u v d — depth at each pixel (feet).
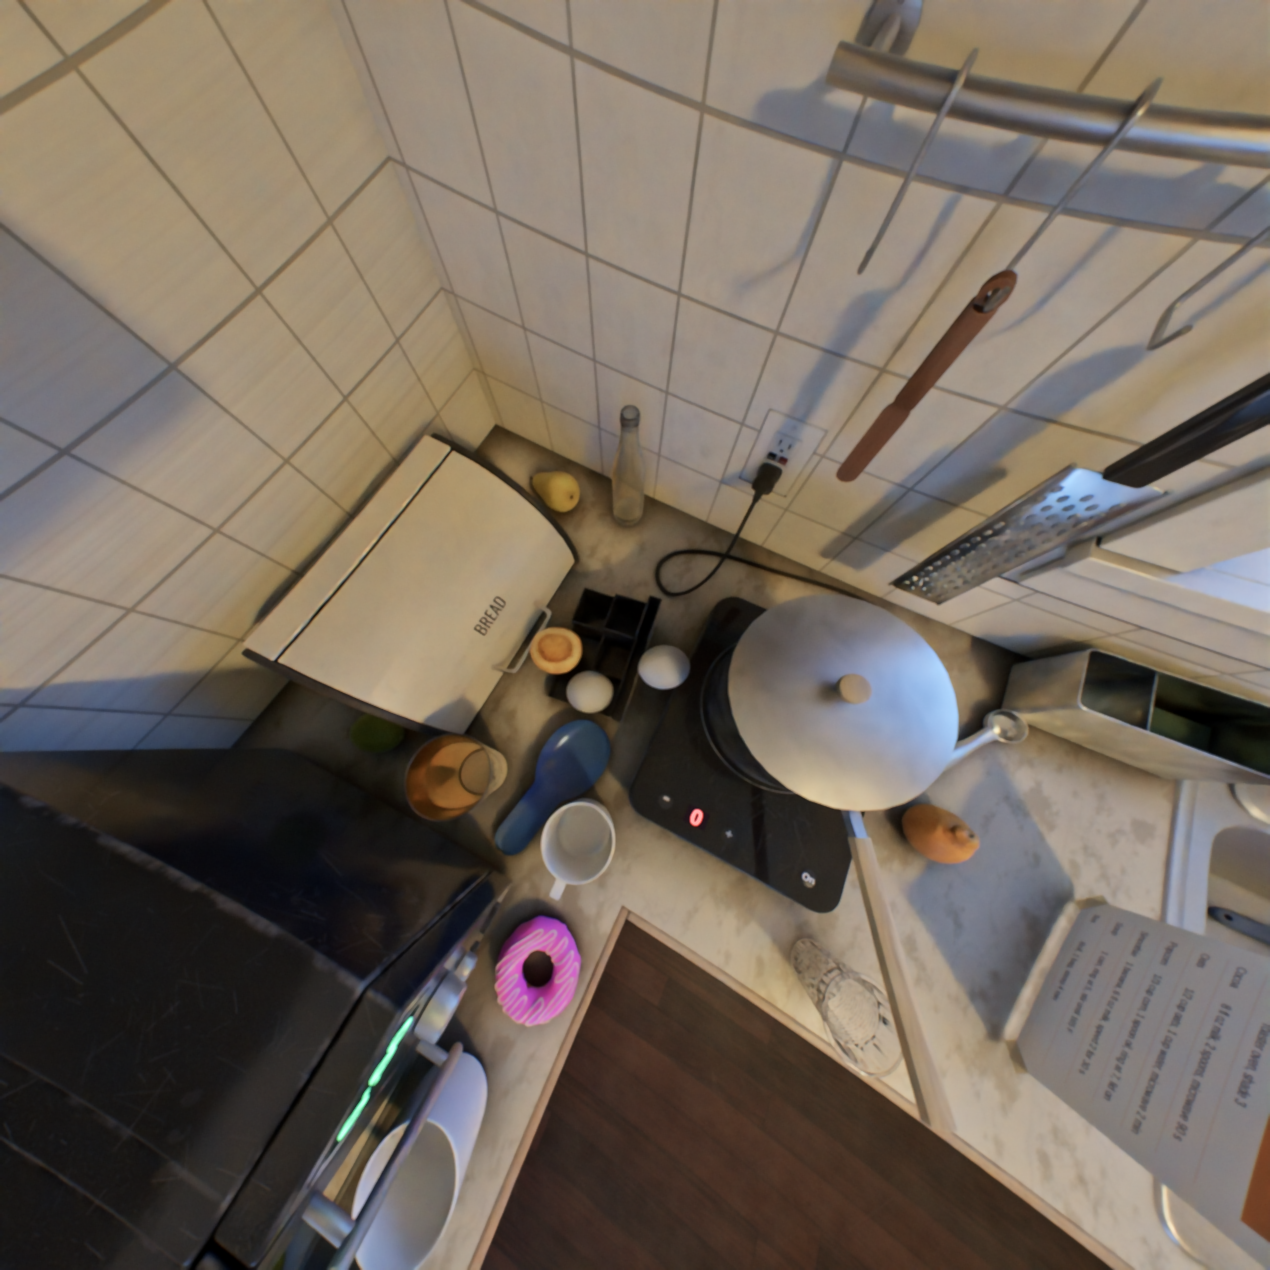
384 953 1.052
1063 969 1.729
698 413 1.741
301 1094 0.904
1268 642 1.557
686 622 2.191
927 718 1.327
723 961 1.764
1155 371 1.090
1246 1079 1.318
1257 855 2.130
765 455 1.765
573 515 2.373
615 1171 3.904
